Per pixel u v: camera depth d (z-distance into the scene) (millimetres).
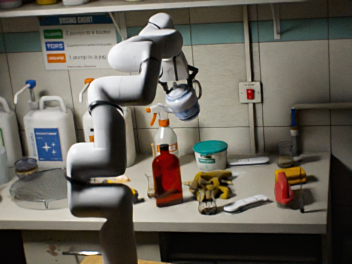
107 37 2844
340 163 2825
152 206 2488
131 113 2932
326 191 2482
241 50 2756
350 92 2726
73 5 2660
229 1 2477
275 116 2815
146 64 1988
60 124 2840
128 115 2822
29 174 2782
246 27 2711
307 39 2692
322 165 2704
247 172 2703
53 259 2537
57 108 2890
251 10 2699
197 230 2356
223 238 2581
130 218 1978
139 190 2630
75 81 2935
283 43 2715
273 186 2560
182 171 2768
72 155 1958
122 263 1996
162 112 2749
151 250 2445
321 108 2741
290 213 2345
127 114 2814
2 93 3019
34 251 2542
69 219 2447
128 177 2757
